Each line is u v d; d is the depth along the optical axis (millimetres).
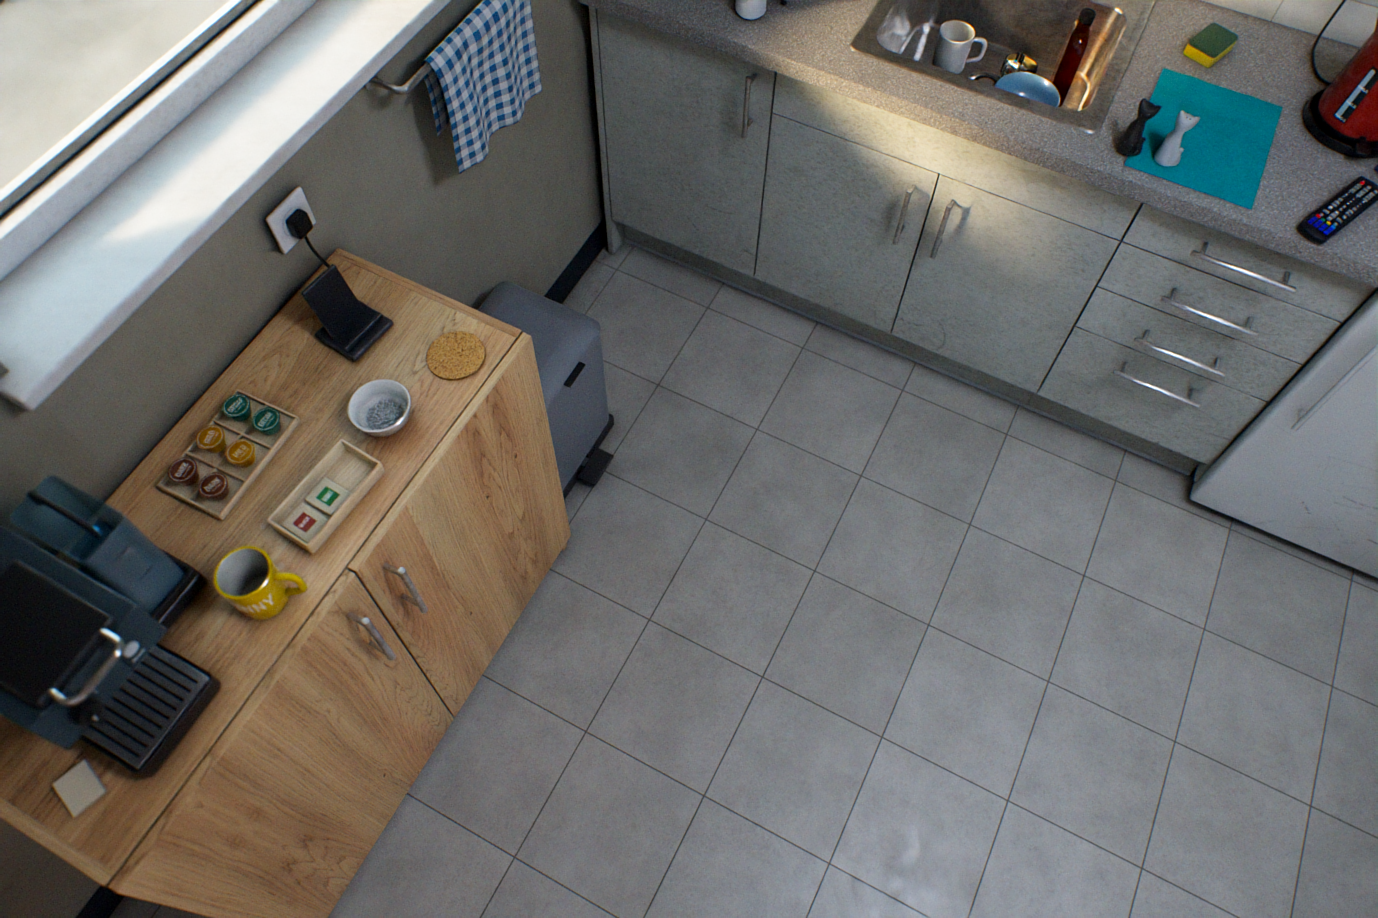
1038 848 2137
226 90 1605
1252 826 2165
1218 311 2086
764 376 2759
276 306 1758
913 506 2559
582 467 2605
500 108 1968
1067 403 2529
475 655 2141
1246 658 2360
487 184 2245
